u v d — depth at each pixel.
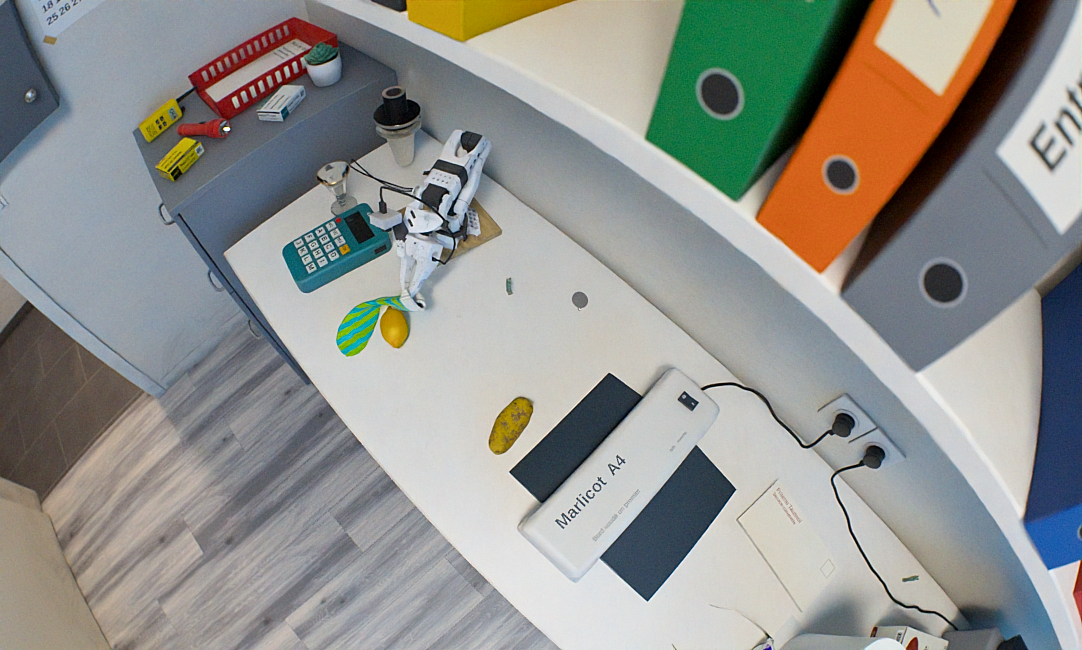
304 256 0.837
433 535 1.471
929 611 0.574
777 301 0.643
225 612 1.274
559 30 0.355
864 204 0.192
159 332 1.445
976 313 0.161
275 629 1.272
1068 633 0.112
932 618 0.570
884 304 0.212
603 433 0.734
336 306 0.839
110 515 1.364
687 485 0.702
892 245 0.189
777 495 0.698
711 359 0.821
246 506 1.462
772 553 0.653
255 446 1.565
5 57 0.414
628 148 0.300
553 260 0.903
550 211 0.944
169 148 0.856
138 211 1.096
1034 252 0.115
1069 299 0.206
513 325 0.835
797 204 0.227
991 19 0.077
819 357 0.636
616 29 0.364
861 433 0.630
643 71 0.330
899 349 0.218
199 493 1.462
